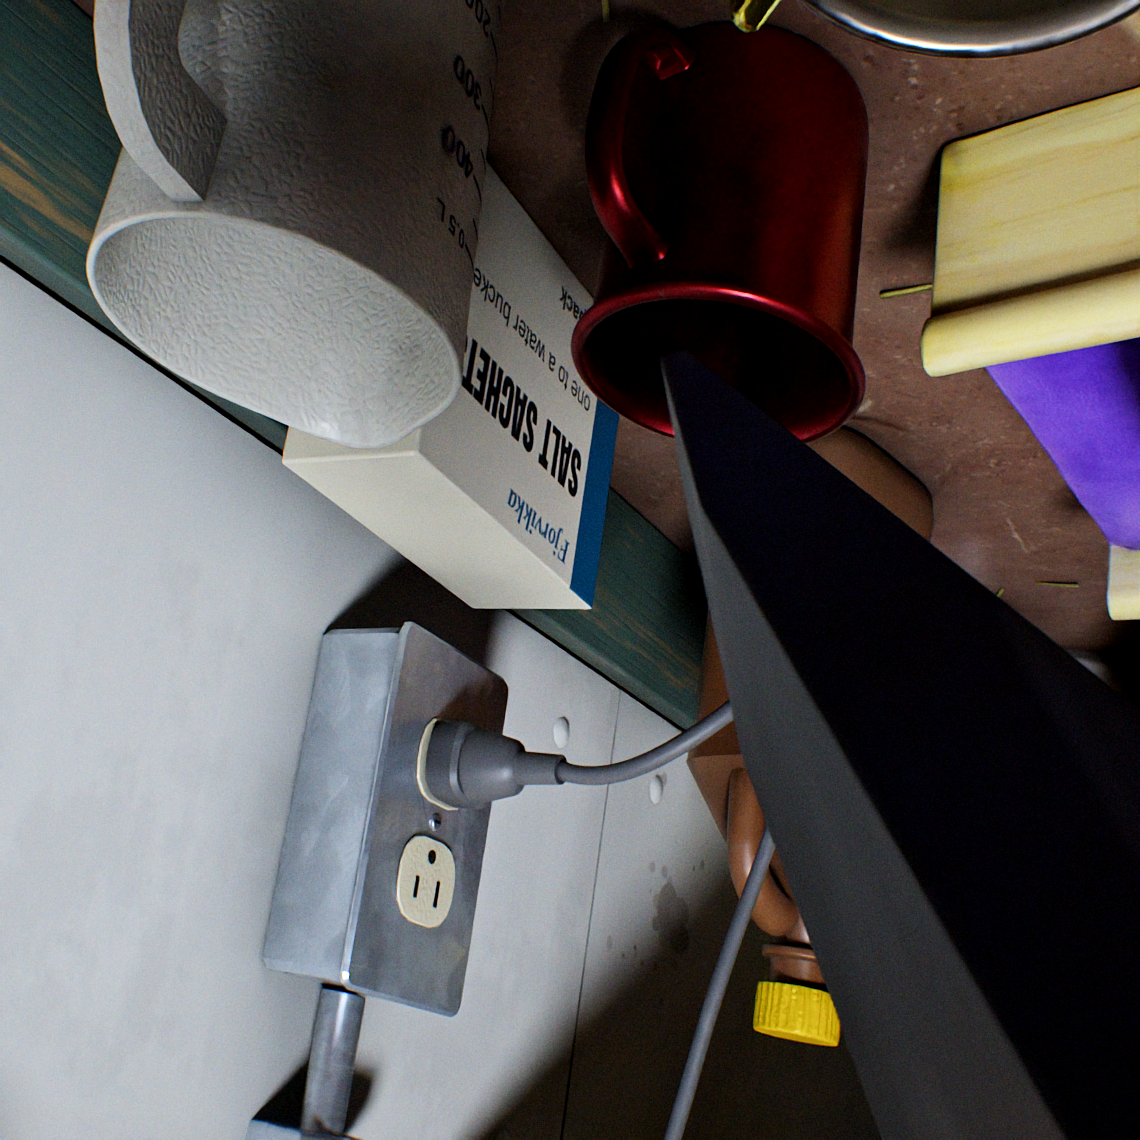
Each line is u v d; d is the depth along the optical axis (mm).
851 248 399
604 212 373
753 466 66
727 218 379
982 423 582
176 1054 490
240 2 317
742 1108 849
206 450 510
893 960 51
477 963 635
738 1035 848
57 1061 450
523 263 505
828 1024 583
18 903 440
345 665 542
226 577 516
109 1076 466
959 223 416
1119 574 546
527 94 449
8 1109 435
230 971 512
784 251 378
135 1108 475
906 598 54
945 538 694
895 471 619
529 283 509
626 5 404
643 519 742
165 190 297
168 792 491
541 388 516
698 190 383
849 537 59
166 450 494
